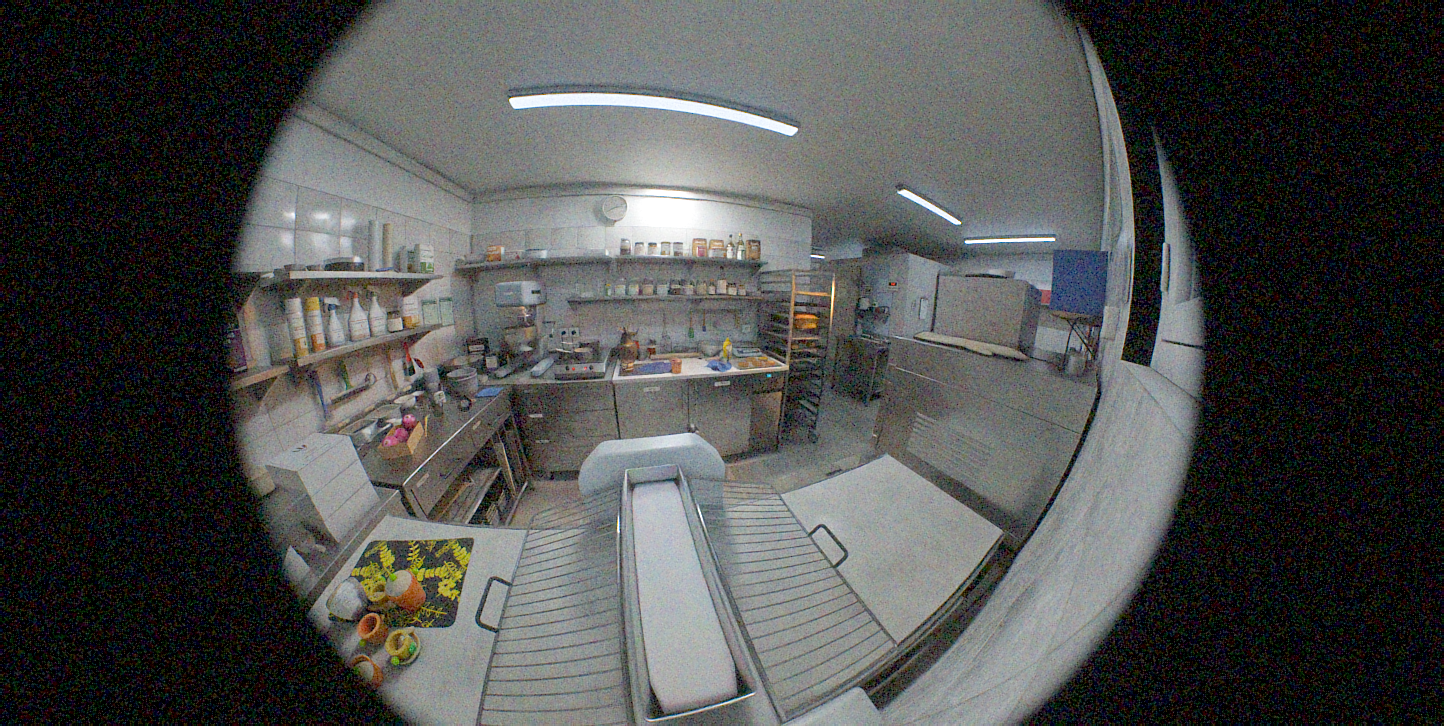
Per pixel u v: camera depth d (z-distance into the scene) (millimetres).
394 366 912
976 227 2005
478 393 1221
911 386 817
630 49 609
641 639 198
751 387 2029
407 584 192
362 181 528
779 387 2116
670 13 463
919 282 3054
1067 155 504
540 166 1442
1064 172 620
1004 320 612
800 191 2107
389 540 283
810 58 637
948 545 413
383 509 357
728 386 1965
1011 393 467
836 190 1970
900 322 3148
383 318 757
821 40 538
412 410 907
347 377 560
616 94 821
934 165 1187
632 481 508
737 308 2582
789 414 2615
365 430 568
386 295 844
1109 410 154
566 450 1692
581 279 2089
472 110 691
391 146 626
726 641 209
